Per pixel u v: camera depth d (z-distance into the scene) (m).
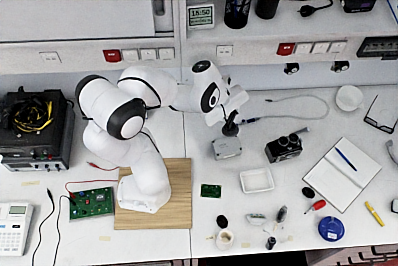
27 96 1.520
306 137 1.692
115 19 1.064
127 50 1.211
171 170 1.586
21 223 1.415
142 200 1.440
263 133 1.696
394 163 1.642
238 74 1.681
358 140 1.692
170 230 1.475
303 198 1.553
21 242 1.395
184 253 1.434
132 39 1.134
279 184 1.580
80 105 0.971
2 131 1.440
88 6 1.014
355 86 1.836
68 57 1.229
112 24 1.080
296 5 1.222
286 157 1.594
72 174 1.576
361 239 1.479
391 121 1.745
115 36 1.125
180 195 1.534
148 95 0.974
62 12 1.026
